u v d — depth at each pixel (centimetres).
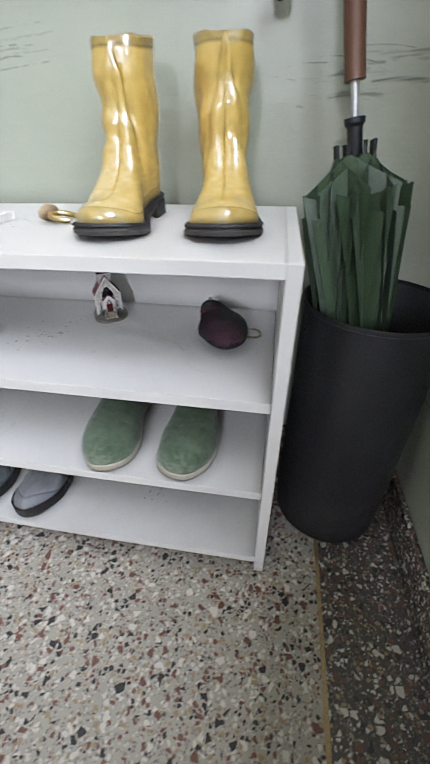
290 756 45.2
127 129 41.7
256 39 46.8
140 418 63.2
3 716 48.6
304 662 53.6
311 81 48.4
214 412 61.7
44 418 67.5
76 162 59.3
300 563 66.1
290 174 55.3
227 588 62.7
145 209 46.2
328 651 54.7
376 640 55.8
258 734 47.0
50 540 70.4
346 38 39.2
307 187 56.0
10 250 37.8
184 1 45.8
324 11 44.2
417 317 57.1
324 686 51.2
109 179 42.7
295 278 33.4
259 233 39.9
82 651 55.0
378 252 45.9
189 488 55.2
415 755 44.9
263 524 56.5
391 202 42.6
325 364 49.8
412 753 45.1
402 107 48.4
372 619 58.2
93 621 58.5
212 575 64.6
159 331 58.9
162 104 52.8
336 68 47.2
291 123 51.6
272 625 57.8
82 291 69.6
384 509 74.6
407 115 48.8
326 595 61.4
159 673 52.7
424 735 46.5
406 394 48.3
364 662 53.4
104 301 61.2
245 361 51.1
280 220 48.1
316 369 51.6
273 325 60.2
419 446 63.7
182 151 55.9
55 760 45.0
